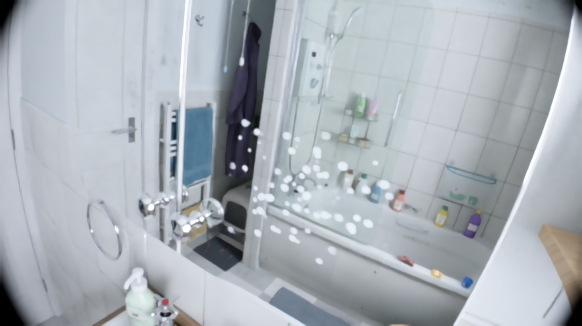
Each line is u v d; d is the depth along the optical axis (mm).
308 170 226
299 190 234
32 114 903
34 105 884
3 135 950
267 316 498
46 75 794
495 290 311
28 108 919
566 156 252
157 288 675
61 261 1069
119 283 791
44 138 873
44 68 795
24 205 1091
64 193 867
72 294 1106
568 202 257
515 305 301
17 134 993
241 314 533
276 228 255
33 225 1134
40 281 1218
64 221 928
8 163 994
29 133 959
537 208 274
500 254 302
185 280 602
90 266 888
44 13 744
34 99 889
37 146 930
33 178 1037
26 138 993
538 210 274
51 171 898
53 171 883
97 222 772
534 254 283
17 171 1036
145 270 685
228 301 543
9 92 930
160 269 645
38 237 1166
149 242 642
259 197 257
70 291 1111
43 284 1228
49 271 1242
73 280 1040
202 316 603
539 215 274
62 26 687
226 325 566
